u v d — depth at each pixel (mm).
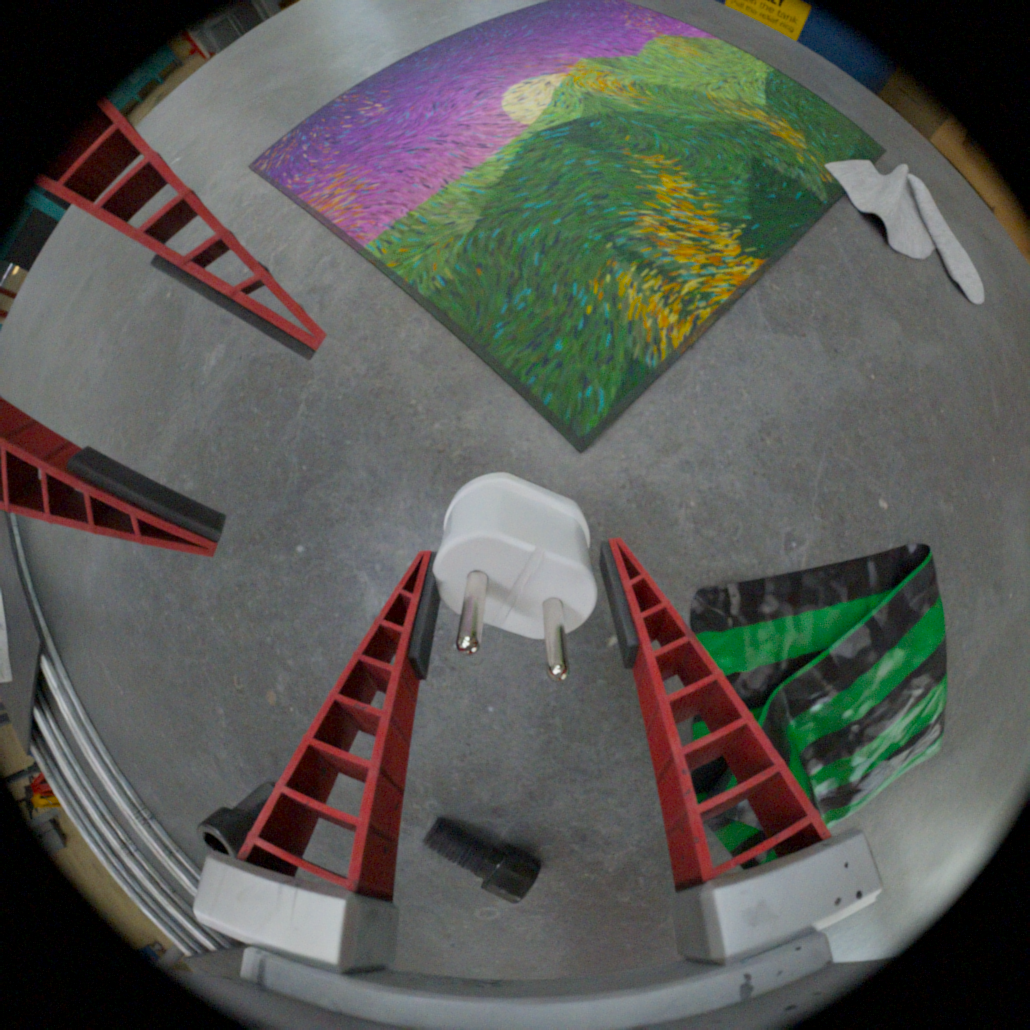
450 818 177
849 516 168
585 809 172
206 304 203
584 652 176
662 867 166
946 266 159
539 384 180
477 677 179
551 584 92
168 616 195
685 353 178
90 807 183
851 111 172
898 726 139
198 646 192
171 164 224
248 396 195
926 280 165
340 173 196
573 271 181
